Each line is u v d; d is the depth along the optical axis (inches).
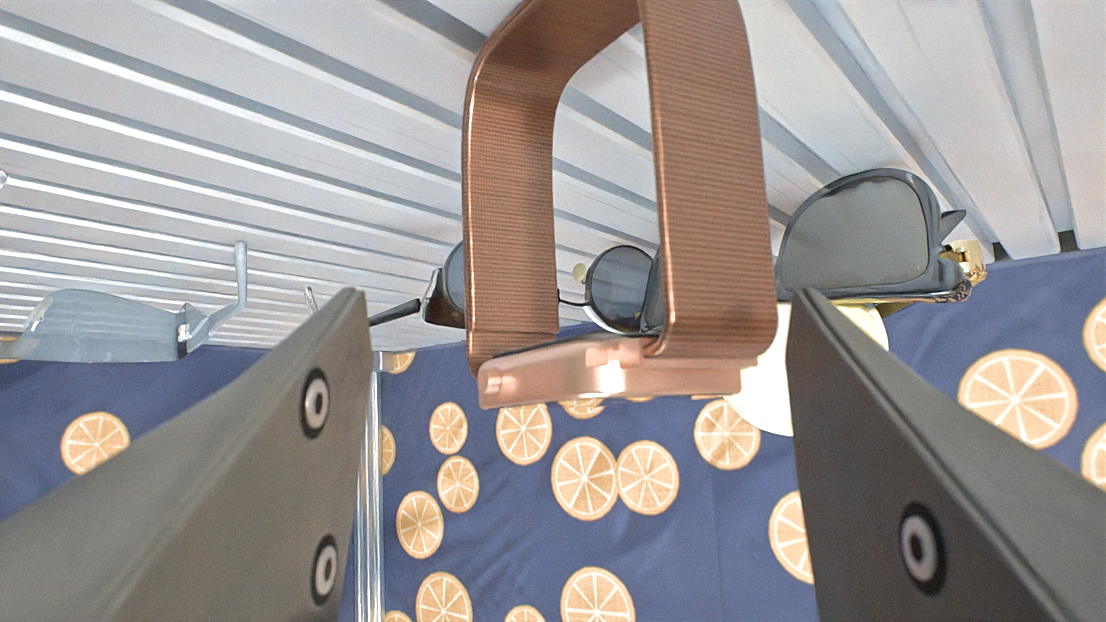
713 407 21.83
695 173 4.77
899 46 7.32
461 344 27.48
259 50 6.80
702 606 21.47
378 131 8.62
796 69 7.66
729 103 5.03
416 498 28.02
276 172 9.82
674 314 4.51
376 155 9.49
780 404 11.31
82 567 2.30
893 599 3.05
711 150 4.87
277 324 21.55
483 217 6.94
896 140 9.95
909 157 10.61
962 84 8.24
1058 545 2.34
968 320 18.39
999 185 11.99
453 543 26.82
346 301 4.10
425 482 27.84
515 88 7.07
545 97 7.25
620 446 23.42
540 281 7.15
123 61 7.08
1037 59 7.85
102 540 2.41
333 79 7.43
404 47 6.83
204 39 6.54
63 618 2.12
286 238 12.88
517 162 7.19
